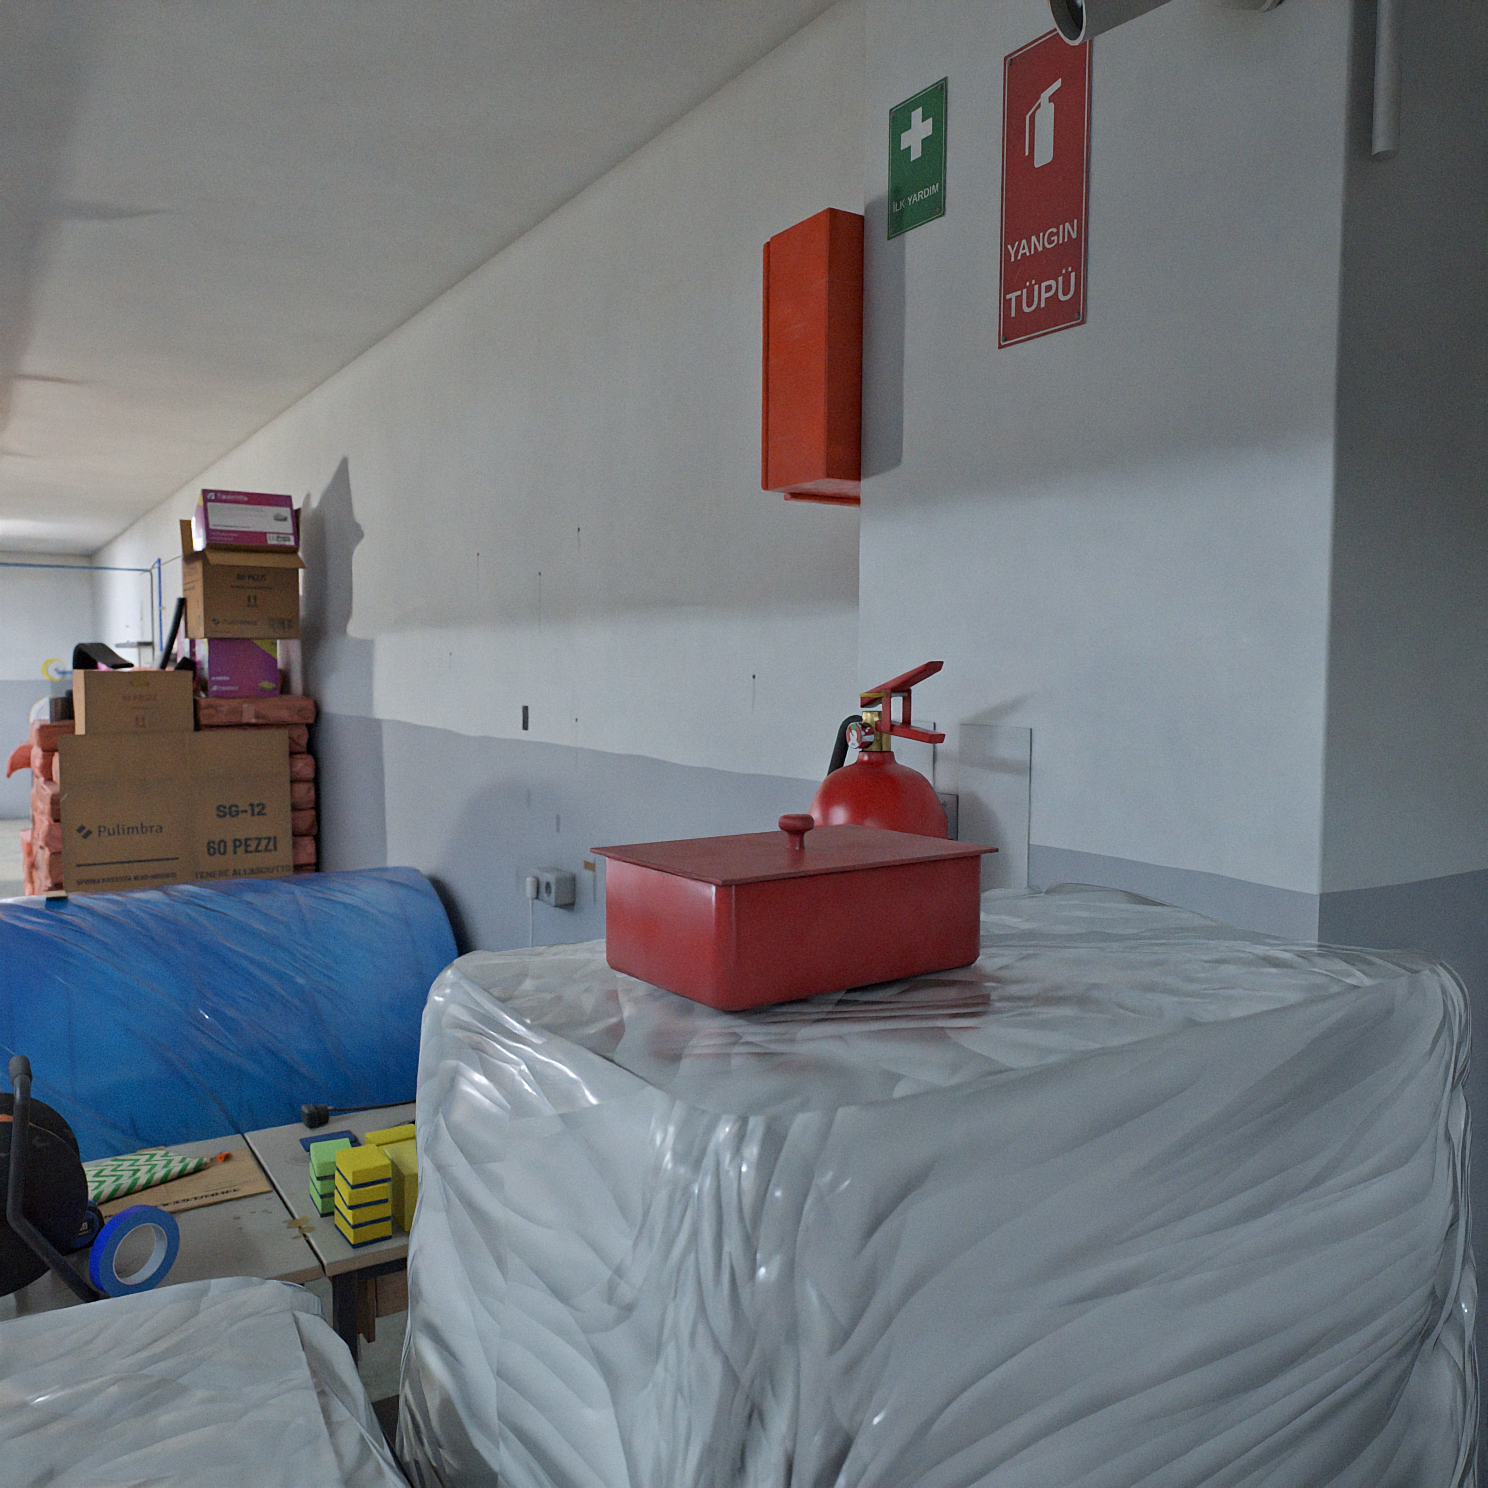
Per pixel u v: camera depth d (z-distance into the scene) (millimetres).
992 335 1335
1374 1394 737
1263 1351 659
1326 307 1013
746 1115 509
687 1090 545
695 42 2186
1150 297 1160
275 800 4922
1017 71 1292
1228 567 1098
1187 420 1130
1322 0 1009
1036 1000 706
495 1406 636
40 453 6565
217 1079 3120
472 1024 714
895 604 1485
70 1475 567
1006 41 1306
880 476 1502
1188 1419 626
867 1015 677
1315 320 1022
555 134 2569
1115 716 1209
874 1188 515
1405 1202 734
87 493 8117
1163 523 1155
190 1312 704
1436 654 1107
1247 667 1085
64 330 4119
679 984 684
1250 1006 683
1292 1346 674
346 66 2283
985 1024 653
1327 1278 690
